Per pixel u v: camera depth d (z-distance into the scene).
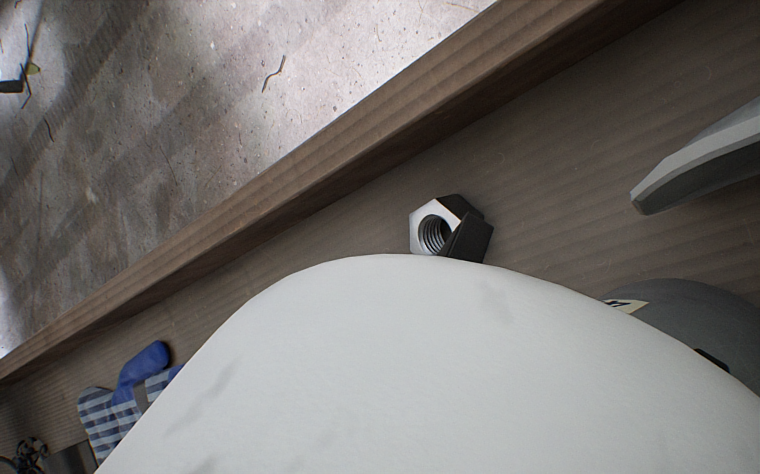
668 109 0.238
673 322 0.209
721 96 0.226
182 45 1.861
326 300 0.057
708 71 0.227
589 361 0.051
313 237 0.389
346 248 0.371
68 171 2.578
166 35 1.907
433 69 0.243
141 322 0.573
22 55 2.659
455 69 0.236
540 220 0.282
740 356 0.204
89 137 2.389
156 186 2.126
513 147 0.284
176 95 1.935
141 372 0.560
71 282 2.787
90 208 2.508
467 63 0.233
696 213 0.239
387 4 1.327
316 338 0.052
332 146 0.289
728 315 0.221
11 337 3.520
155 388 0.542
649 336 0.058
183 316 0.519
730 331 0.213
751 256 0.229
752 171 0.219
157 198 2.138
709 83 0.228
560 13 0.206
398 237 0.341
